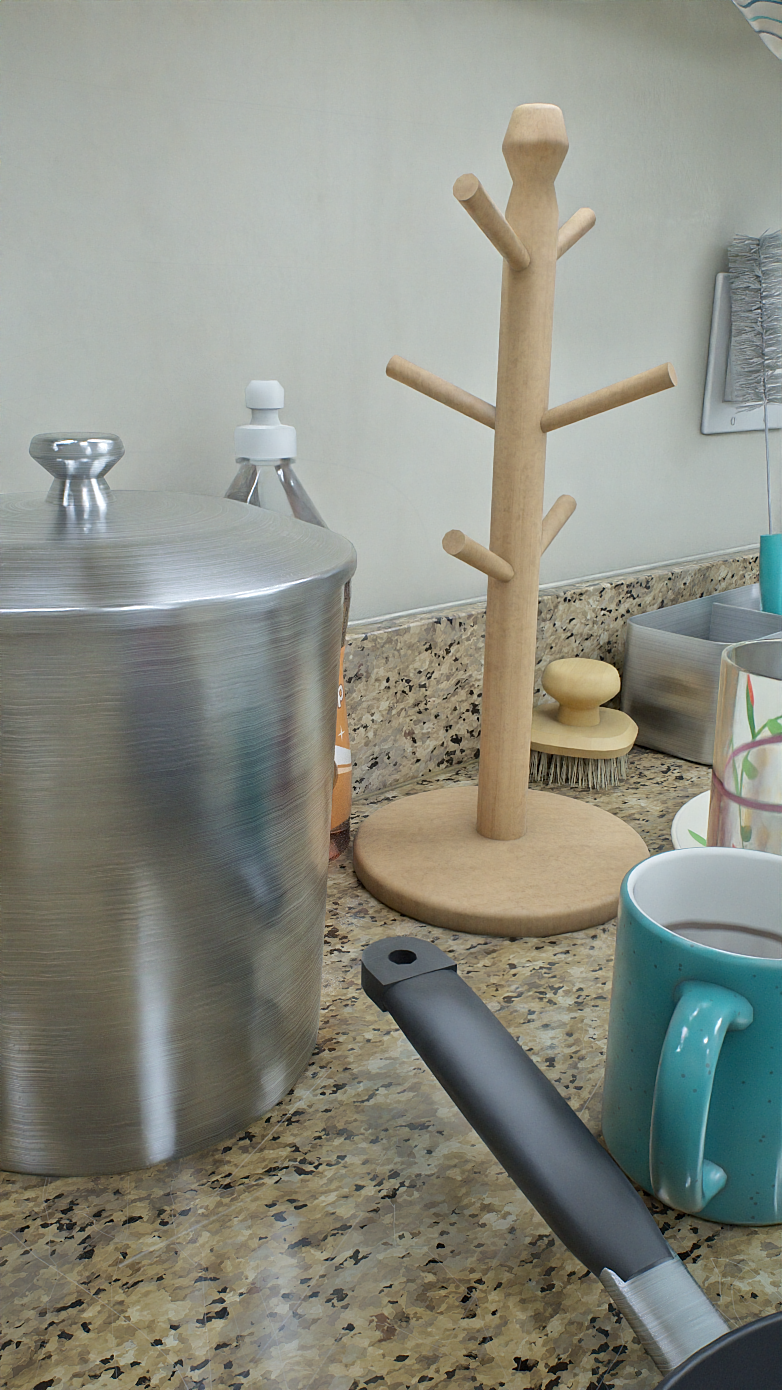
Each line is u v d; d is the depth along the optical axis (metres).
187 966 0.359
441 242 0.647
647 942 0.352
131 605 0.309
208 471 0.583
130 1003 0.355
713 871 0.404
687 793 0.701
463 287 0.666
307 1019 0.420
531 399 0.517
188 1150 0.384
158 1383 0.304
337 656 0.391
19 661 0.310
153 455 0.560
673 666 0.742
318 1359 0.312
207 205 0.547
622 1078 0.374
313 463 0.625
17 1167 0.375
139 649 0.316
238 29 0.536
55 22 0.481
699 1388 0.263
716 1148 0.352
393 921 0.543
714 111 0.777
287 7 0.550
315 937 0.414
